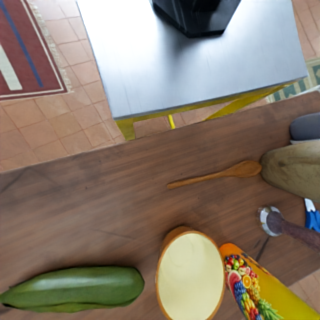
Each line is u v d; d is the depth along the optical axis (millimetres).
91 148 1118
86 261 198
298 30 1803
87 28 213
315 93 338
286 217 282
